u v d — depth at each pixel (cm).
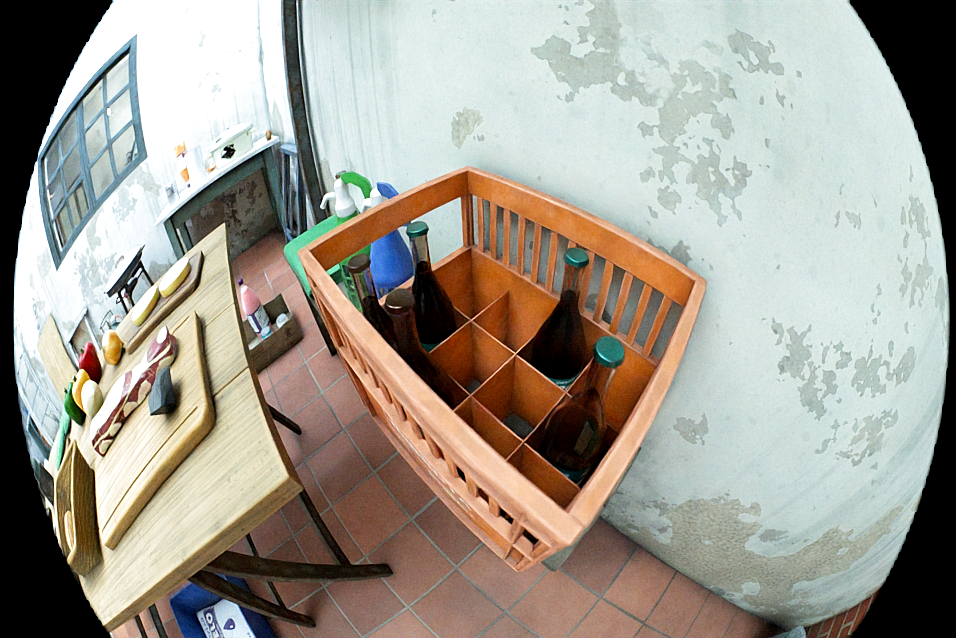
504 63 35.9
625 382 45.8
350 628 55.1
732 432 35.3
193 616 30.5
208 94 105.8
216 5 59.0
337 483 89.6
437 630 58.5
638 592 60.7
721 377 34.5
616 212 37.5
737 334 30.1
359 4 44.9
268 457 21.4
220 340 30.7
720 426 37.2
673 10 15.7
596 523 79.7
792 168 15.3
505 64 35.9
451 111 48.6
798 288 20.1
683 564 58.6
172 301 35.0
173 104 83.1
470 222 55.6
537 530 18.3
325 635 51.1
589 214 38.1
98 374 21.3
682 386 41.1
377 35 48.4
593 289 47.1
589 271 41.8
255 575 27.0
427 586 68.6
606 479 16.9
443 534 80.4
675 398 43.1
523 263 51.2
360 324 26.1
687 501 49.3
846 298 13.4
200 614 32.7
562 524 15.3
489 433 44.9
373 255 54.9
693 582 56.9
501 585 69.0
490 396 47.7
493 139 46.0
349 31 53.2
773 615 26.2
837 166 9.4
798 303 20.6
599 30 23.9
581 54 27.7
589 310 49.8
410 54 46.3
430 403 21.1
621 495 67.4
